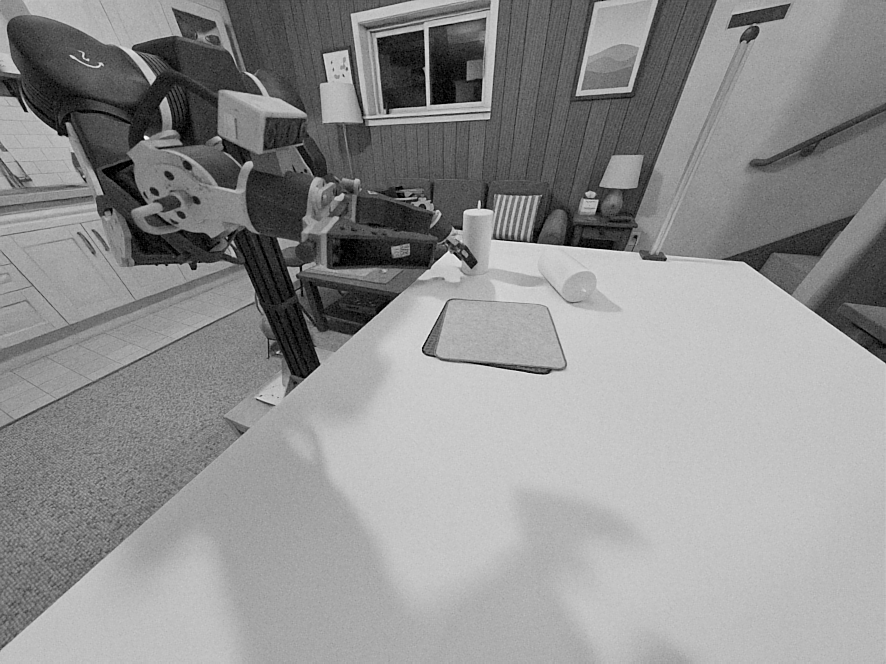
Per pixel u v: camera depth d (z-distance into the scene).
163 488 1.107
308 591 0.226
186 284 2.487
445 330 0.527
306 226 0.211
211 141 0.232
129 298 2.117
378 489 0.291
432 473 0.304
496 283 0.708
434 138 2.645
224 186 0.218
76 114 0.322
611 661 0.192
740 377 0.415
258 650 0.200
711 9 1.687
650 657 0.193
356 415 0.371
